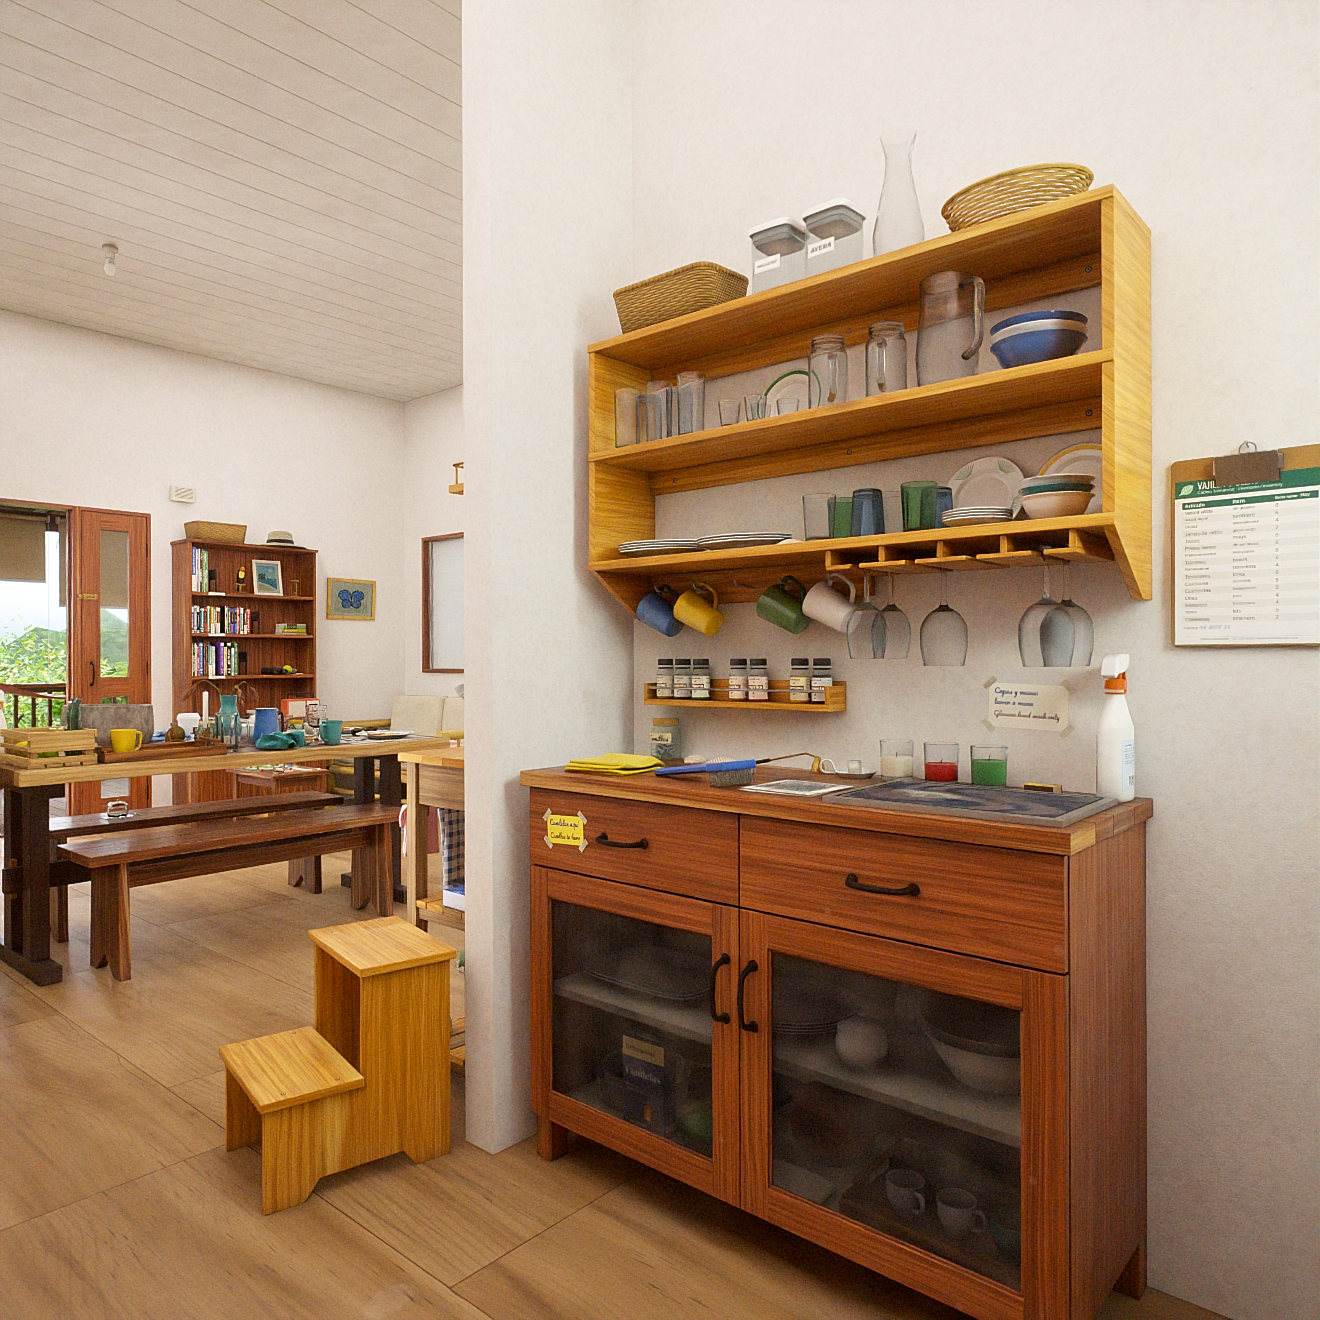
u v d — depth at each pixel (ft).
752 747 7.372
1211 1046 5.322
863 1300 5.420
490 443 7.031
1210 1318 5.264
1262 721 5.159
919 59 6.456
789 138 7.141
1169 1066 5.461
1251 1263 5.197
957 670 6.287
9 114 12.295
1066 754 5.832
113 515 20.650
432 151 13.224
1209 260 5.322
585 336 7.761
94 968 11.300
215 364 22.309
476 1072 7.151
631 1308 5.360
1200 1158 5.358
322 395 24.348
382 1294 5.484
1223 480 5.241
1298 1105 5.055
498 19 7.089
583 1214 6.268
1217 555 5.272
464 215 7.229
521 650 7.240
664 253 7.952
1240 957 5.229
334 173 13.814
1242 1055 5.224
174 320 19.780
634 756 7.075
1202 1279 5.353
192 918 13.465
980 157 6.180
